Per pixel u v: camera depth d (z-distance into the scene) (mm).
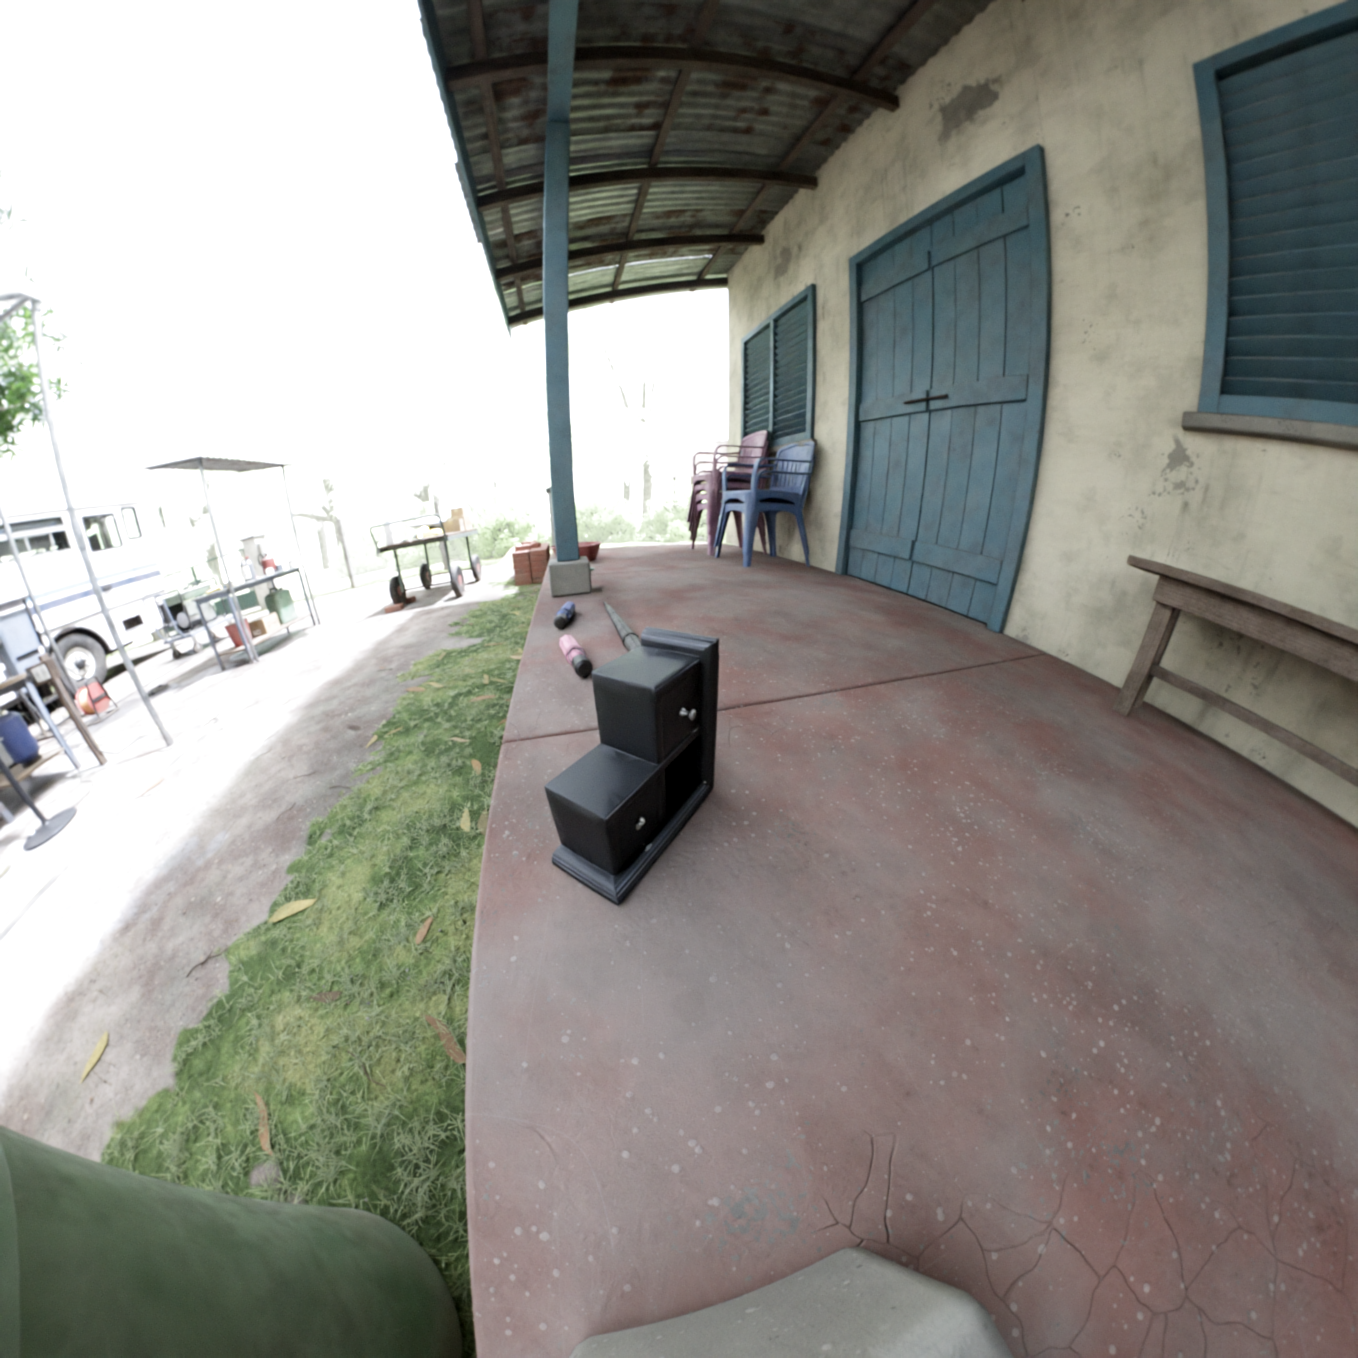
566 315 1131
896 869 395
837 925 341
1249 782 353
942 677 886
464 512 4314
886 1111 177
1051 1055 170
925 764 571
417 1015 512
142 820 728
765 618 1326
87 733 846
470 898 773
